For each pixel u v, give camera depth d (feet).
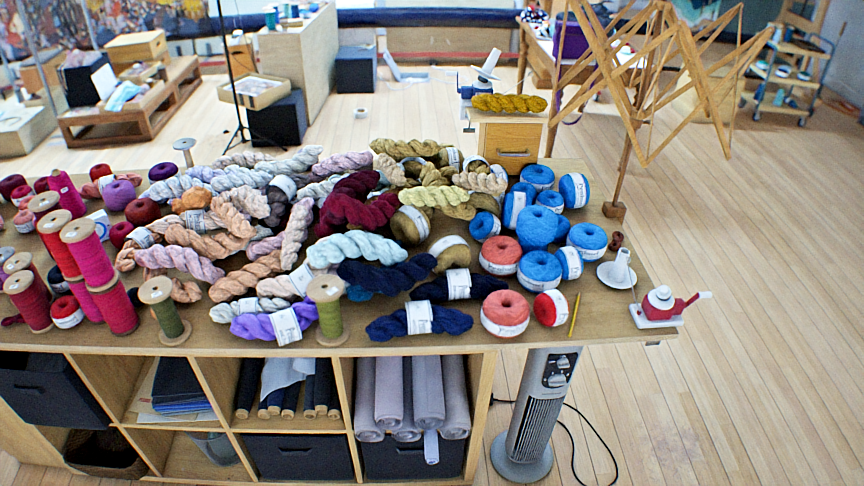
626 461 5.585
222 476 5.183
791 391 6.244
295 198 4.731
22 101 12.472
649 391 6.365
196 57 14.500
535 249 4.269
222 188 4.530
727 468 5.421
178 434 5.556
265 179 4.812
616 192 4.791
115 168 10.873
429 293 3.848
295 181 4.653
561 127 12.510
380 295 4.040
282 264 3.944
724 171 11.068
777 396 6.195
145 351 3.567
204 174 4.698
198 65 14.687
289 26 11.101
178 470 5.194
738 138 12.569
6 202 5.112
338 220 4.032
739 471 5.375
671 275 8.176
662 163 11.225
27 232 4.603
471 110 5.057
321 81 13.018
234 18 14.282
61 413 4.088
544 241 4.163
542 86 14.469
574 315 3.854
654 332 3.738
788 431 5.751
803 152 12.181
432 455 4.161
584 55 4.618
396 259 3.906
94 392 4.033
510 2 15.028
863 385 6.228
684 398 6.255
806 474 5.247
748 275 8.183
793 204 10.060
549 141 10.271
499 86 14.620
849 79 15.956
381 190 4.905
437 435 4.361
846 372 6.439
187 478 5.128
